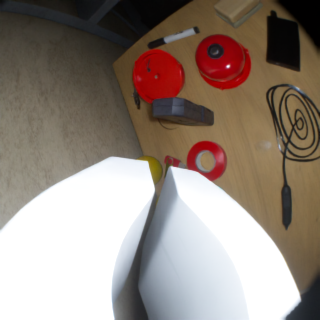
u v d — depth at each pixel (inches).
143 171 2.60
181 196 2.13
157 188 17.38
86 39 20.14
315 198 8.50
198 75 14.00
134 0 25.79
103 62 20.75
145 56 13.70
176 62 12.32
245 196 12.27
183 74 13.40
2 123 10.12
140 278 3.53
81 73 17.33
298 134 9.35
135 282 13.01
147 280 3.09
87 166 14.22
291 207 9.45
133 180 2.29
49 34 15.76
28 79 12.57
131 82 18.65
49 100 13.58
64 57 16.33
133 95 17.40
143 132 18.05
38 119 12.37
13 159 10.12
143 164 2.86
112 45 24.02
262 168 11.37
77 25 17.99
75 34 18.95
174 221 2.25
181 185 2.40
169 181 2.86
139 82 15.53
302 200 9.25
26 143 11.14
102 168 2.47
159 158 17.06
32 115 12.08
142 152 19.60
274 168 10.76
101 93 18.41
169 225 2.36
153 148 17.42
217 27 12.13
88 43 20.11
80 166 13.76
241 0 8.76
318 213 8.23
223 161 12.60
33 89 12.71
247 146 12.04
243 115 12.03
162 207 3.00
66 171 12.76
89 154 14.76
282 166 10.09
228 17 10.11
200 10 12.73
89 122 15.92
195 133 14.69
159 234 2.76
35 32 14.35
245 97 11.76
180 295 2.01
